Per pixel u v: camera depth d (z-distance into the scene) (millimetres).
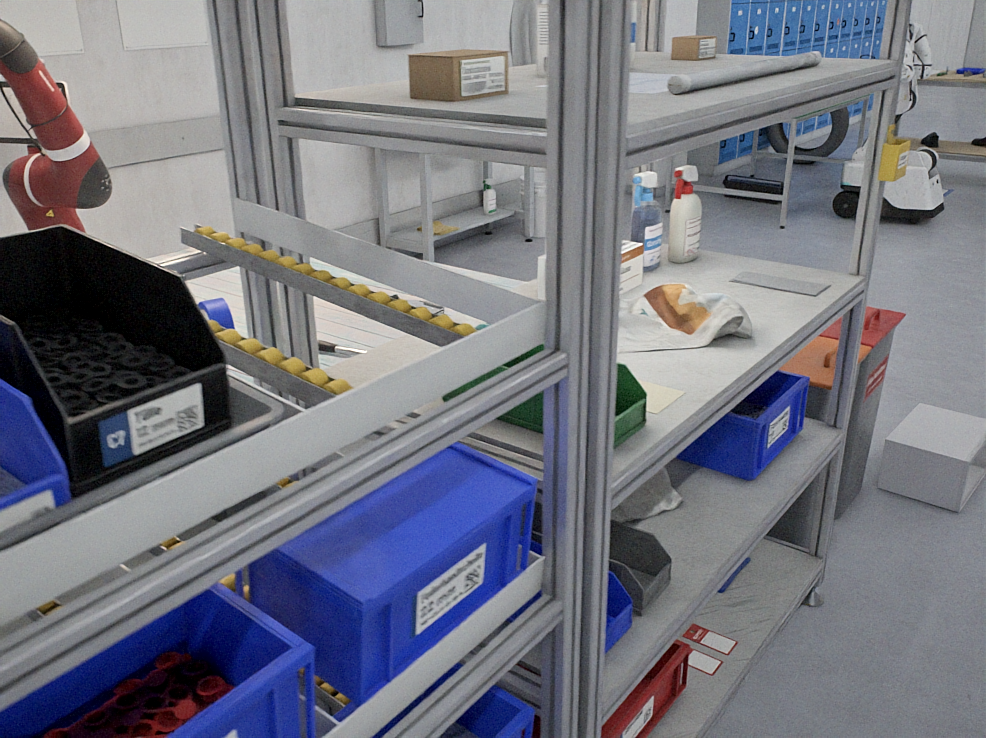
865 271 2042
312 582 931
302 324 1468
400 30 4958
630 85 1453
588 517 1216
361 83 4925
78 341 822
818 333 1843
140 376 738
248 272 1391
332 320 2330
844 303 1949
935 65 14860
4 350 677
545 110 1176
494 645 1117
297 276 1160
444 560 989
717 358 1607
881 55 1883
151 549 1215
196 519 717
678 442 1399
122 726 877
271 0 1282
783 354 1691
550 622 1184
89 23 3677
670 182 6459
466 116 1177
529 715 1239
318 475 799
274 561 963
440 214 5669
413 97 1317
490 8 5640
